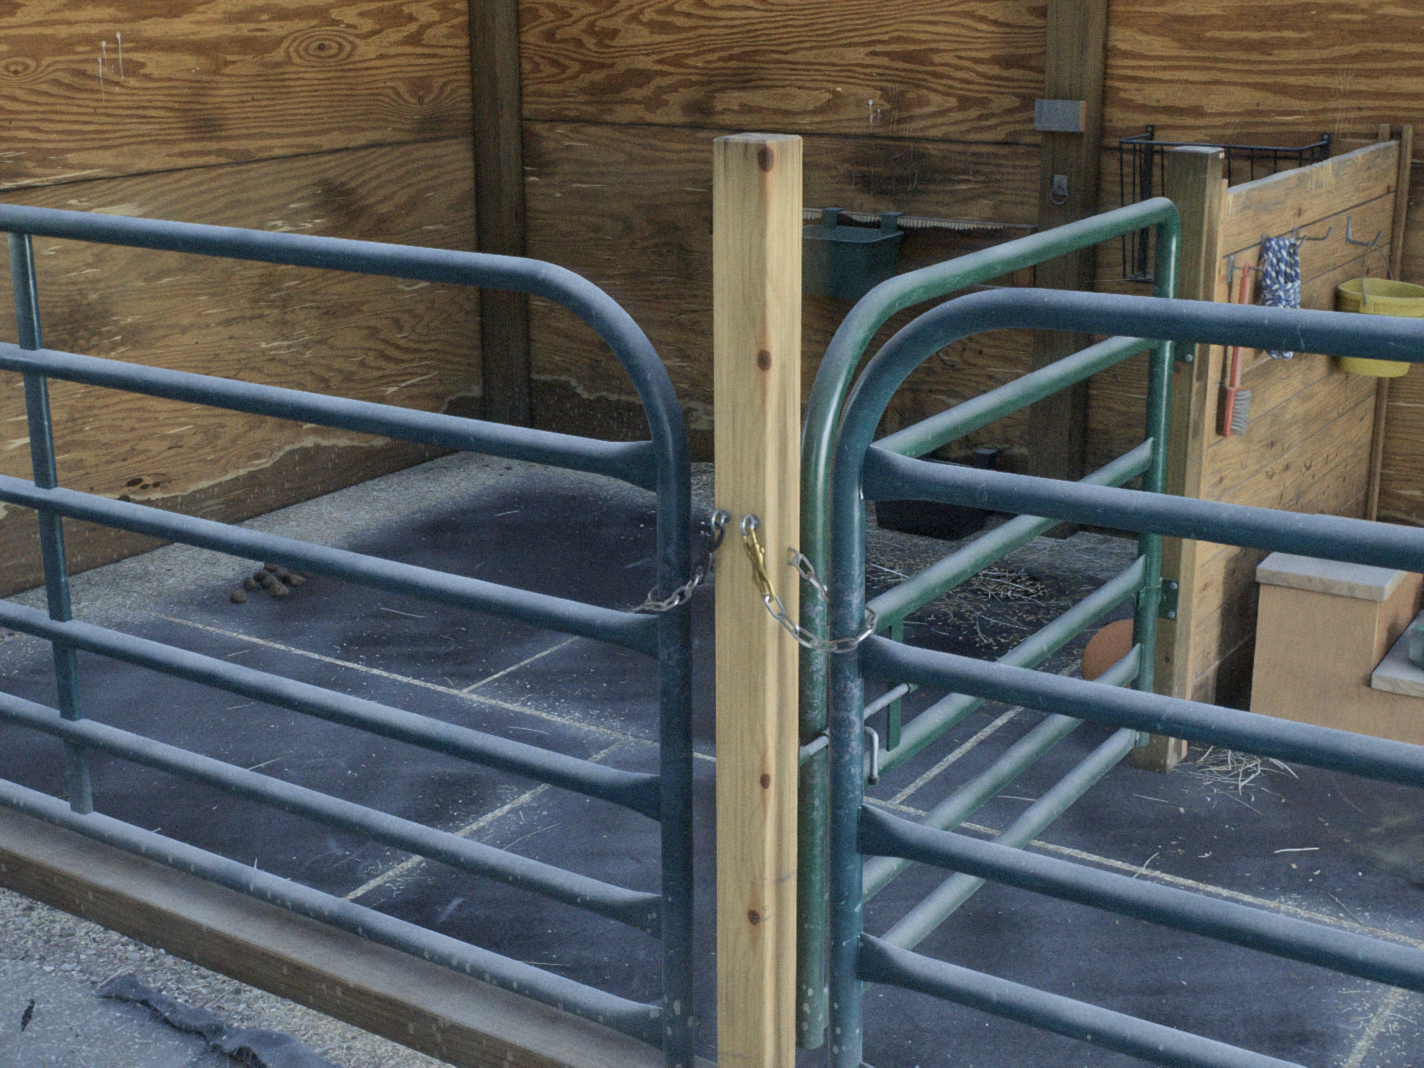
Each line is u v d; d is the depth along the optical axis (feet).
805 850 9.850
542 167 23.045
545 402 23.923
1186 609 14.051
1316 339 7.188
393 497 21.774
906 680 8.602
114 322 18.953
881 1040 10.813
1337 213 16.142
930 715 10.889
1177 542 13.768
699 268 22.143
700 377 22.514
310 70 20.612
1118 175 19.082
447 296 23.050
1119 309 7.601
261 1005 11.218
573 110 22.587
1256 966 11.575
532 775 10.030
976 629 17.340
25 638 17.299
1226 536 7.581
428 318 22.826
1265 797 13.887
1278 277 14.325
